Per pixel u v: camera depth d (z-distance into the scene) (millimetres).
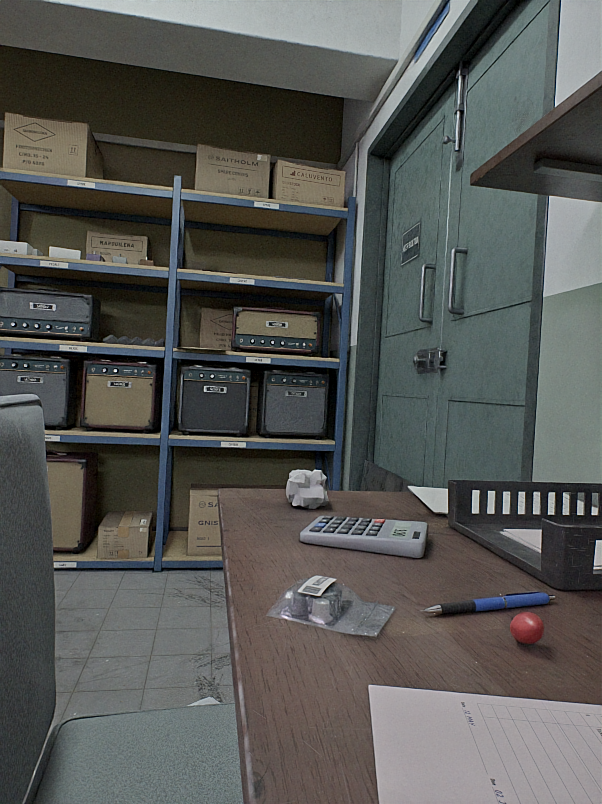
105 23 2124
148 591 2375
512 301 1492
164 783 616
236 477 3175
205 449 3140
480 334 1665
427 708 316
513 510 787
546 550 543
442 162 2015
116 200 2776
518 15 1544
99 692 1596
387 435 2463
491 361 1592
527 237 1442
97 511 3042
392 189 2573
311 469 3254
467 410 1723
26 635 573
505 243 1549
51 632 682
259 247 3167
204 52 2276
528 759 276
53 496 2574
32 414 646
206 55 2296
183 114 3074
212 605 2263
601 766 274
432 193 2093
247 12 2144
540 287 1196
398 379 2359
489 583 540
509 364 1496
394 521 704
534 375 1201
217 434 2795
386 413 2492
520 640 401
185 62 2355
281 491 955
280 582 512
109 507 3053
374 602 476
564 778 264
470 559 617
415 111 2196
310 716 305
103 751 673
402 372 2315
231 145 3125
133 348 2579
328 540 634
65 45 2280
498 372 1551
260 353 2963
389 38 2249
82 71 2973
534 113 1440
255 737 285
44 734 644
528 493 792
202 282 2849
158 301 3074
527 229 1444
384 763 267
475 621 447
